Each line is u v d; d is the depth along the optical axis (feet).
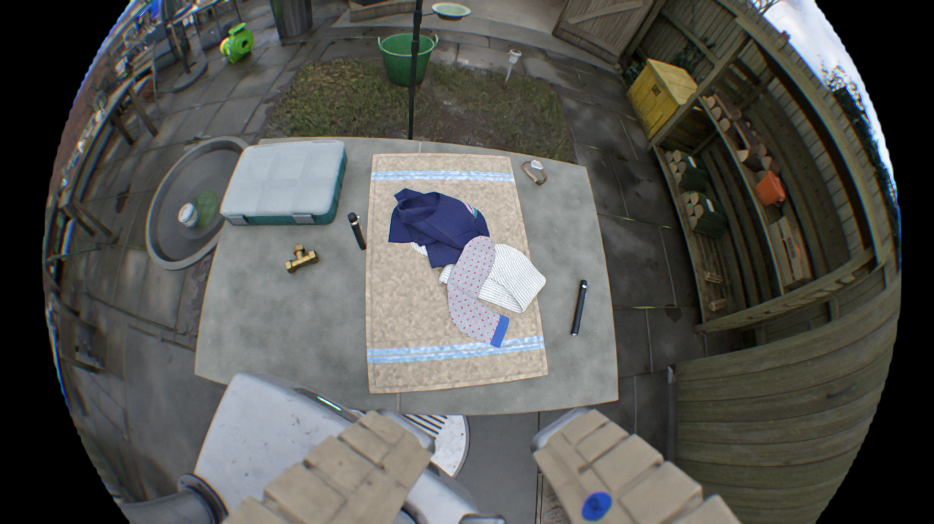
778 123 3.876
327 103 5.486
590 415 0.229
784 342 2.300
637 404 4.347
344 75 5.961
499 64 7.137
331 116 5.373
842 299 2.258
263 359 1.402
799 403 1.714
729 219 5.693
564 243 2.075
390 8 7.259
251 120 5.015
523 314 1.808
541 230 2.076
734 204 5.916
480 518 0.246
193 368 3.106
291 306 1.557
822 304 2.911
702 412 3.592
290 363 1.437
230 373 1.309
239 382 0.721
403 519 0.610
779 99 3.581
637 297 5.144
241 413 0.684
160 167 4.090
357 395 1.461
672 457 4.028
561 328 1.835
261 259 1.611
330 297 1.630
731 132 4.251
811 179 3.167
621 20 7.032
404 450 0.214
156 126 4.421
